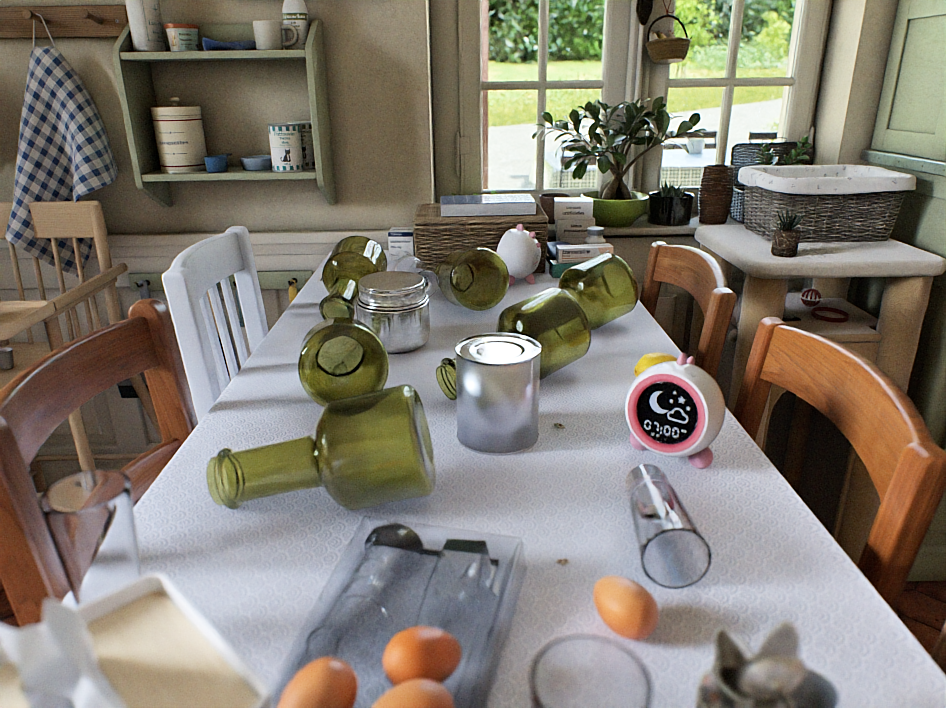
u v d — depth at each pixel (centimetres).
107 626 37.8
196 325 102.4
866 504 166.9
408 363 111.0
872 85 176.4
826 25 186.3
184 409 93.8
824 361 87.3
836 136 184.0
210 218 187.3
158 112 165.3
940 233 155.8
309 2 168.5
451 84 190.9
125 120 162.4
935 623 162.1
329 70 174.1
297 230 188.1
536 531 69.2
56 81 166.9
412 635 49.0
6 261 188.9
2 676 34.7
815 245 158.5
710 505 73.0
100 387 81.9
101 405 205.8
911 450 65.0
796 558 64.8
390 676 48.1
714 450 83.7
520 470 80.1
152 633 37.3
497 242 158.6
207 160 167.5
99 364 81.9
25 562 62.7
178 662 35.4
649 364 98.1
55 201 169.4
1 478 59.6
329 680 46.0
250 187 184.4
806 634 55.9
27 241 170.5
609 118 179.4
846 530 171.5
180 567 64.7
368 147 180.9
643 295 152.8
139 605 39.3
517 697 50.6
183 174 167.4
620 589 55.0
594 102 183.7
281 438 88.1
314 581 62.7
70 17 167.6
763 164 187.2
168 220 187.4
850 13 176.5
